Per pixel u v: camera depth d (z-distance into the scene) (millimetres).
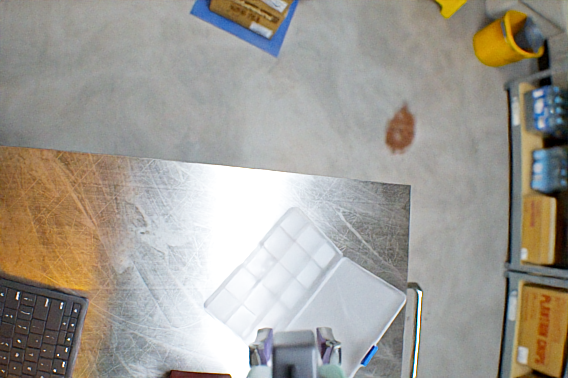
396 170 1636
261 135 1369
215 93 1300
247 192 415
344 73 1536
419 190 1691
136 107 1186
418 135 1700
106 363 346
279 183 432
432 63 1762
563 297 1614
